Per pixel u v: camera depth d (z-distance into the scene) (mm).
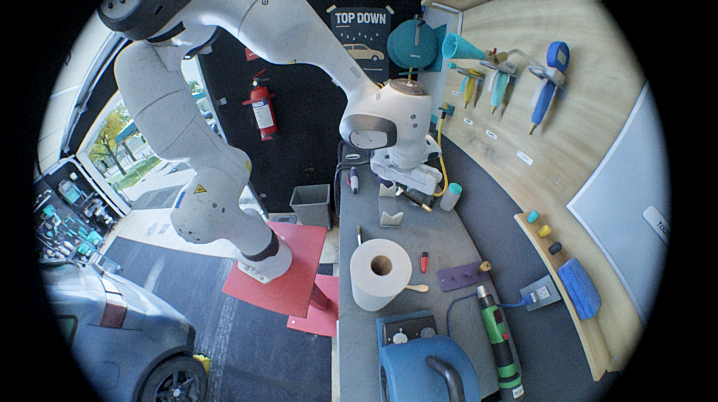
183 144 152
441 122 658
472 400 92
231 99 912
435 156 328
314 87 956
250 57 722
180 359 411
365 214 683
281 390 614
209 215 188
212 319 911
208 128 193
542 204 246
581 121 110
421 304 404
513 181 344
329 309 1100
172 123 126
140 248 1275
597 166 95
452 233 589
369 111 235
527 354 188
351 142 284
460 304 384
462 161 619
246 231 301
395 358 191
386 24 647
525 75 212
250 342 846
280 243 459
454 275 431
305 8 110
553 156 201
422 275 473
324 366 783
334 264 1415
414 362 173
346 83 279
